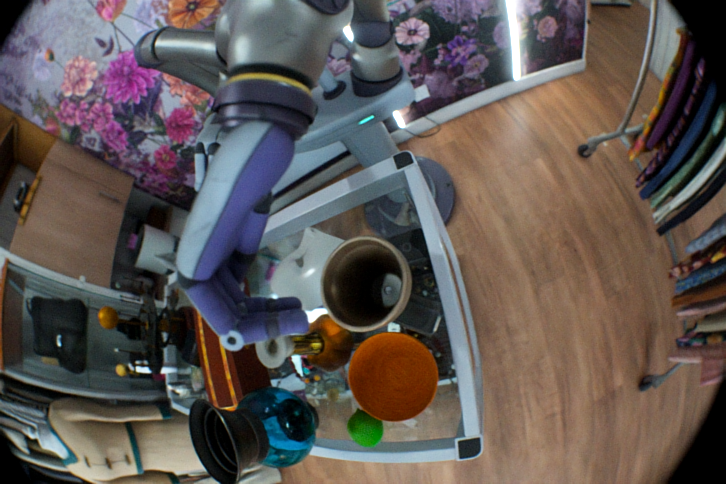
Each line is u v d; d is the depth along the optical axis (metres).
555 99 1.045
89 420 0.322
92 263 0.802
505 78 1.115
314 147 0.770
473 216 1.180
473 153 1.266
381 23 0.440
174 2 0.472
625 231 0.701
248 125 0.114
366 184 0.443
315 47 0.116
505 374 0.879
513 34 0.818
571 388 0.676
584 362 0.682
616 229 0.737
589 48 0.894
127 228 1.408
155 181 1.290
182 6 0.507
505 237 1.067
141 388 0.804
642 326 0.526
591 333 0.706
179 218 1.589
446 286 0.325
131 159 1.061
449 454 0.240
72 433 0.218
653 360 0.411
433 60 1.015
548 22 0.694
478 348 0.932
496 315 0.990
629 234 0.682
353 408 1.177
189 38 0.265
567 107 0.993
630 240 0.674
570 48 0.811
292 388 0.991
